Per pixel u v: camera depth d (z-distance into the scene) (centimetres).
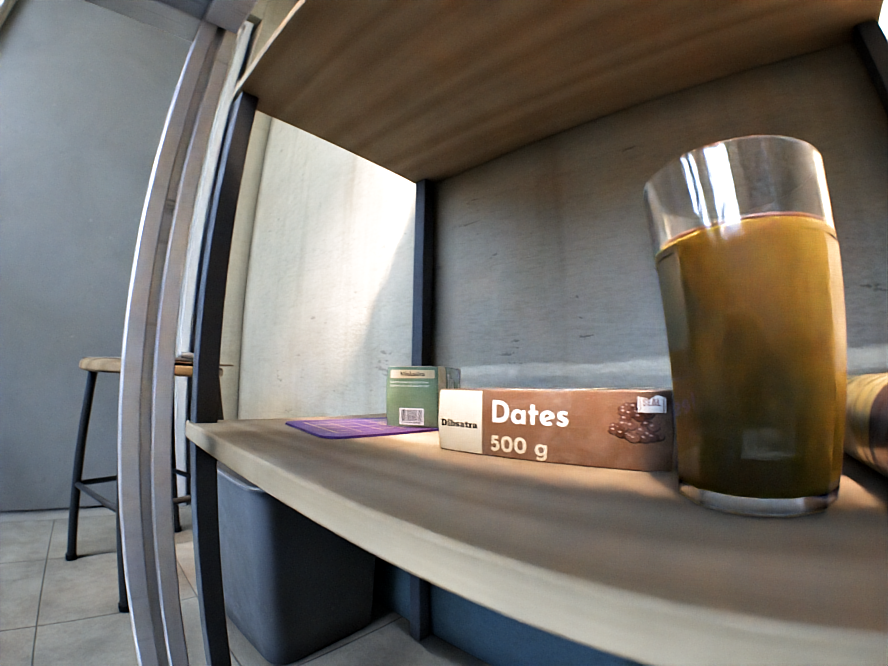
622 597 7.9
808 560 7.6
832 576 6.6
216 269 39.4
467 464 23.5
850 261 28.0
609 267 46.2
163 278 26.8
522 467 22.5
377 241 80.1
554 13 31.7
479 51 37.6
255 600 47.8
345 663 48.9
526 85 42.8
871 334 26.3
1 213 79.9
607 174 47.2
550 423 23.6
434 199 69.5
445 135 54.0
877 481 12.1
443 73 41.2
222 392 124.7
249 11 28.6
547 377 50.6
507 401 25.7
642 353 42.4
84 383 97.4
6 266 81.4
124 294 108.8
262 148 141.4
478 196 62.3
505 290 56.8
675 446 19.5
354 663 49.1
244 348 128.8
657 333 41.4
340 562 56.2
